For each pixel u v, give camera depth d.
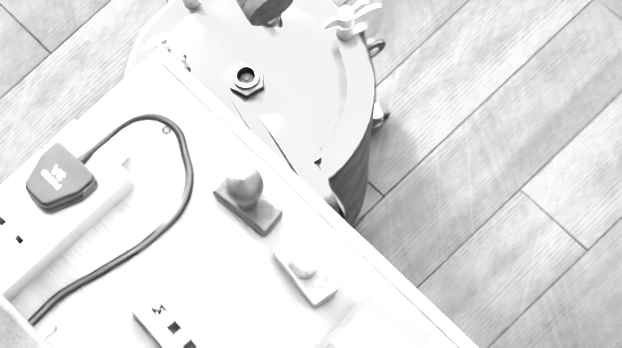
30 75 2.300
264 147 1.280
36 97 2.289
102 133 1.297
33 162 1.261
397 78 2.245
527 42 2.243
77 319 1.252
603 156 2.182
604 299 2.123
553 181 2.178
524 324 2.123
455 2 2.271
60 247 1.254
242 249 1.257
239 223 1.263
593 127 2.196
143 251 1.264
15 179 1.258
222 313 1.243
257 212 1.247
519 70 2.231
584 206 2.164
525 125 2.206
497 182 2.186
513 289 2.139
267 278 1.248
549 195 2.173
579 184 2.174
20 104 2.288
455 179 2.193
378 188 2.199
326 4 1.870
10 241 1.243
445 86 2.235
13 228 1.246
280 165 1.274
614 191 2.166
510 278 2.144
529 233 2.160
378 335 1.208
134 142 1.292
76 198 1.237
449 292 2.146
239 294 1.246
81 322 1.251
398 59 2.254
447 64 2.244
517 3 2.261
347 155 1.812
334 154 1.813
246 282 1.248
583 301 2.125
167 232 1.267
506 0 2.264
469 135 2.210
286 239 1.256
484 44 2.248
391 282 1.238
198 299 1.248
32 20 2.326
